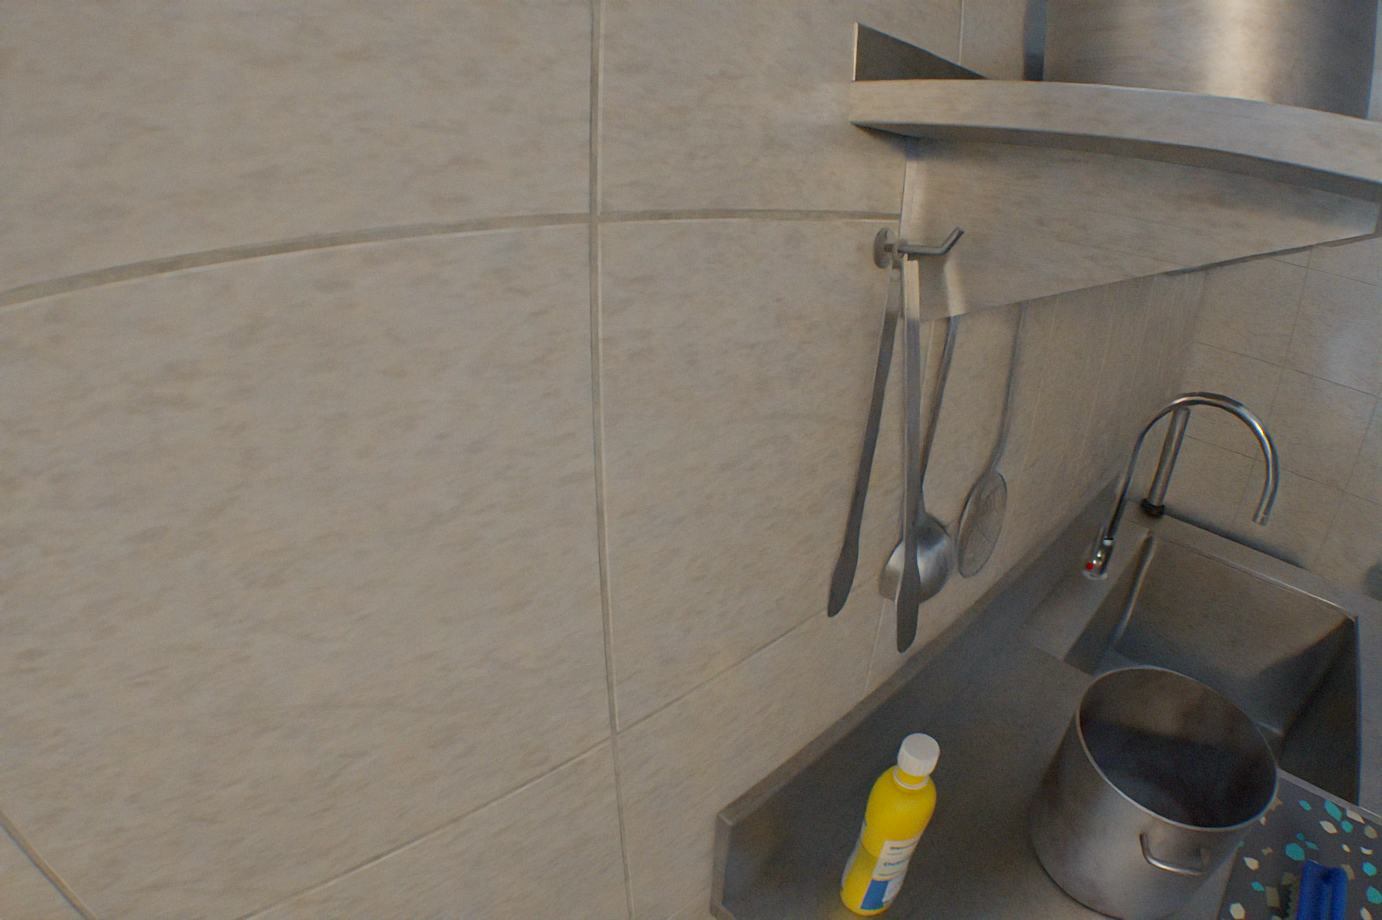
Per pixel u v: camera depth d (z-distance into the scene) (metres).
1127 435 1.253
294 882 0.247
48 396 0.142
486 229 0.231
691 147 0.281
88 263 0.141
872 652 0.610
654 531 0.346
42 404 0.141
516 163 0.229
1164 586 1.264
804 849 0.618
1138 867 0.473
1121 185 0.309
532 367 0.264
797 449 0.411
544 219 0.246
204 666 0.199
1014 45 0.451
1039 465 0.808
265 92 0.161
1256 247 0.263
